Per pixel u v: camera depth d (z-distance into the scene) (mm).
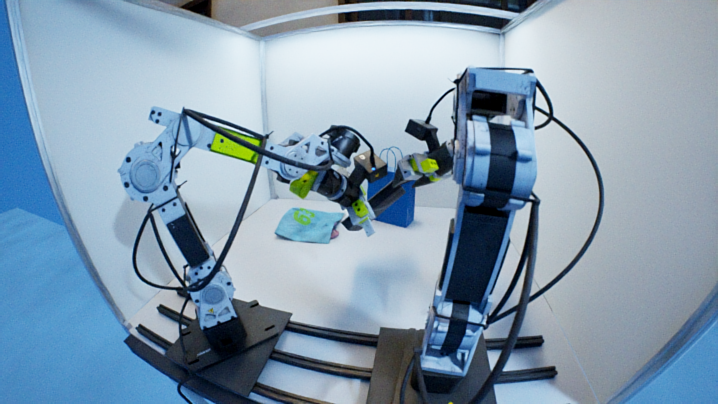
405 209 925
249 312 498
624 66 239
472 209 269
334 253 800
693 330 120
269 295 606
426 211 1095
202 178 762
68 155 294
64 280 1484
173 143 264
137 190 251
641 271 226
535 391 300
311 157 410
